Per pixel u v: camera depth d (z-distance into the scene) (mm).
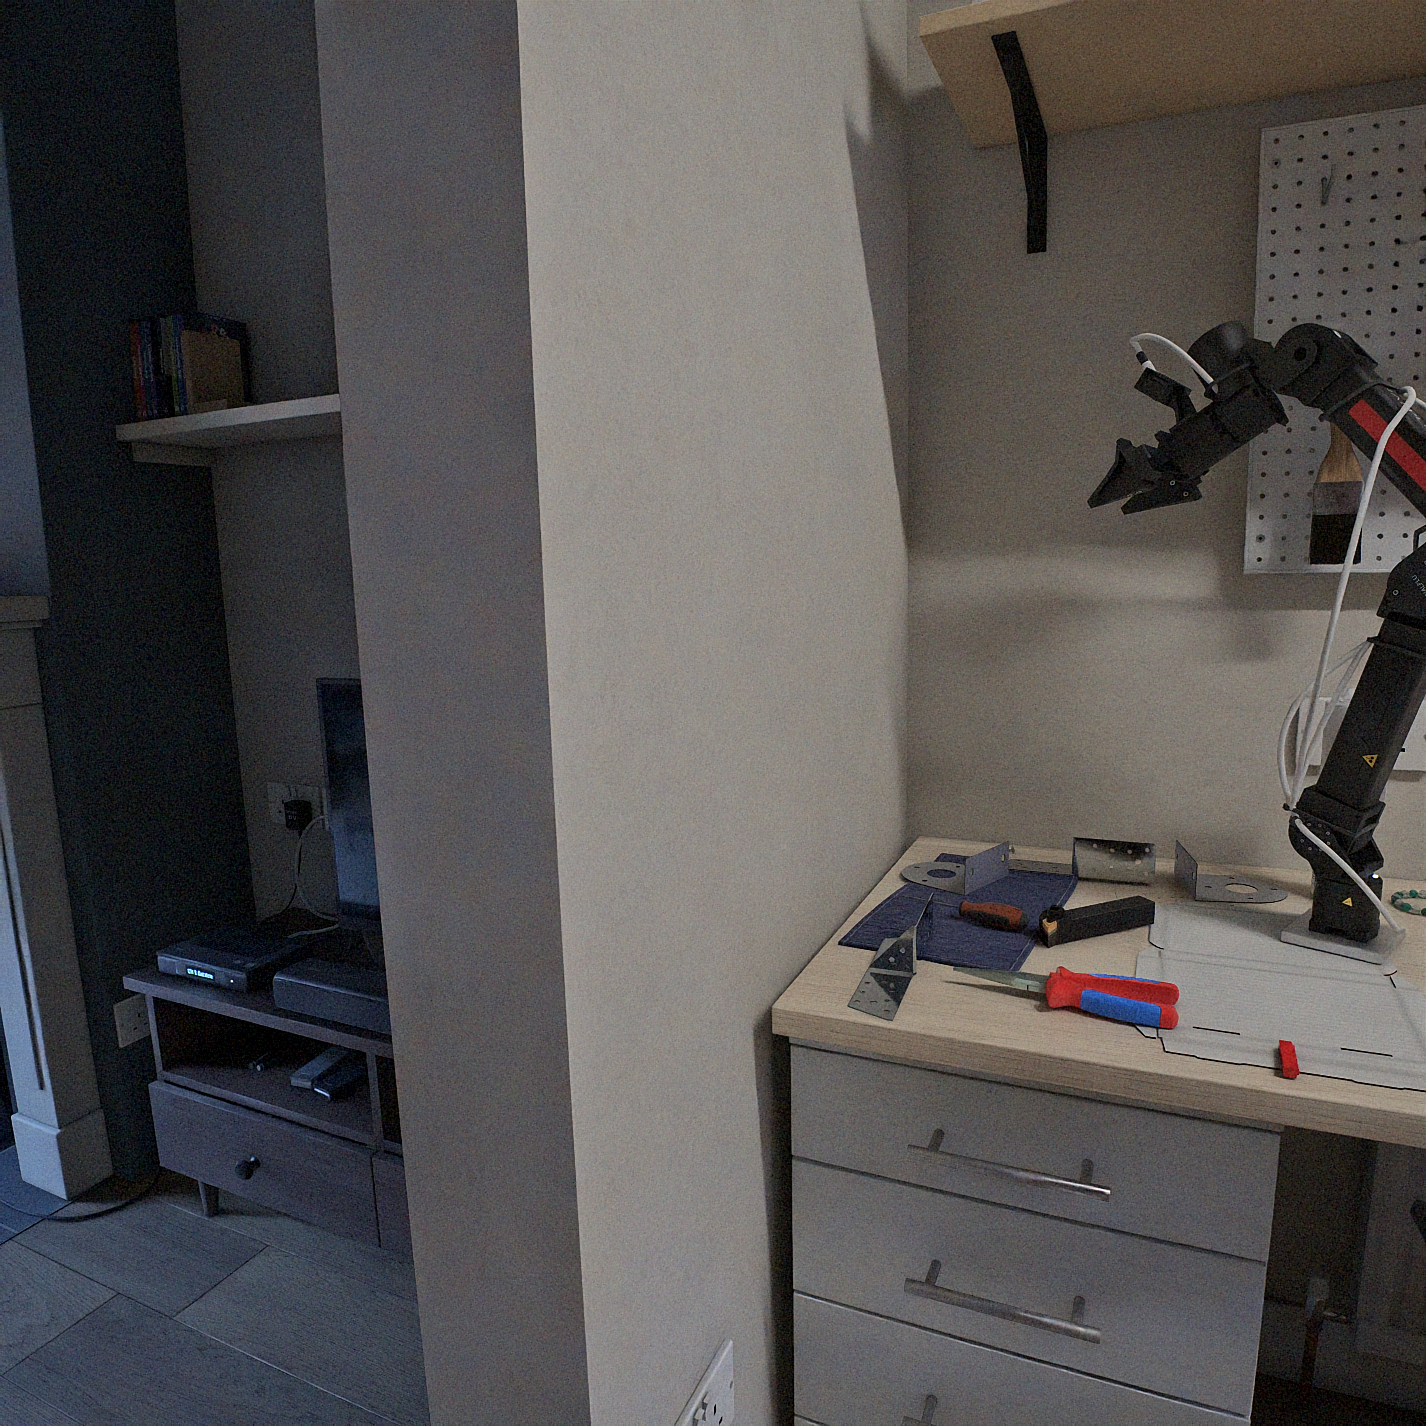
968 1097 866
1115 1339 843
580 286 599
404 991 678
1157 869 1251
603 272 622
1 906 1708
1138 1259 823
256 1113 1569
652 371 687
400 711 640
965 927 1066
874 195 1165
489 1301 692
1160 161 1177
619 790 671
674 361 716
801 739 1005
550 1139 643
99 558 1731
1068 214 1229
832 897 1127
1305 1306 1254
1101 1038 821
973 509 1336
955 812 1411
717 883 828
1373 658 925
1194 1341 814
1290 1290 1314
